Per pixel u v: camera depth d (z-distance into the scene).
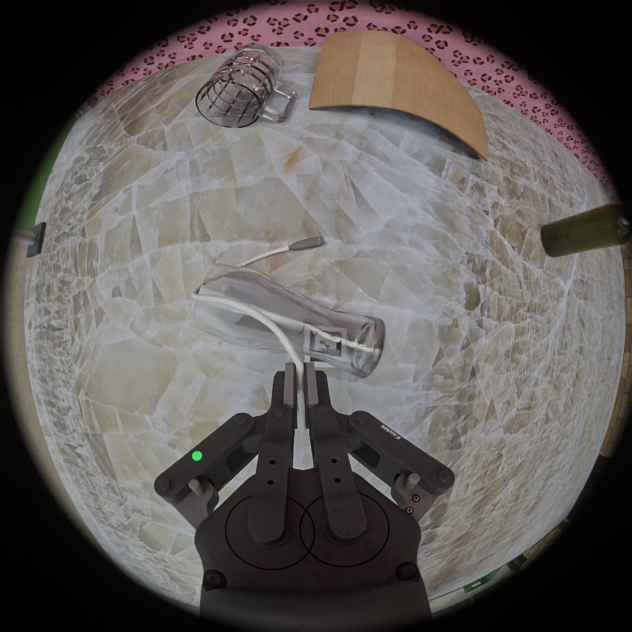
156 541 0.229
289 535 0.058
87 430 0.219
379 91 0.195
